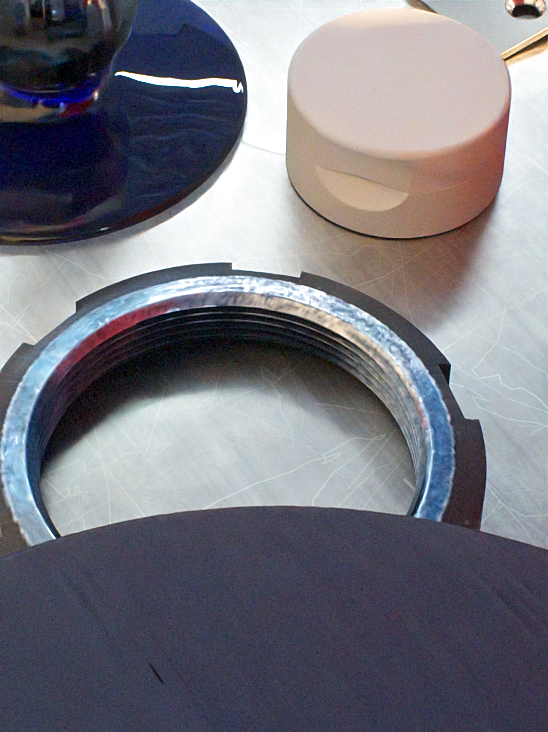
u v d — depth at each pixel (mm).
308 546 268
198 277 426
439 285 444
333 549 267
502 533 398
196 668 240
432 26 467
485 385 424
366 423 417
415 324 436
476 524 386
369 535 271
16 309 437
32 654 251
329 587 256
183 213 458
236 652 243
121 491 404
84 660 246
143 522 285
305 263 448
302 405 420
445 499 387
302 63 457
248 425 416
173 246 451
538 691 236
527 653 243
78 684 242
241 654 242
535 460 411
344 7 510
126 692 239
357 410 419
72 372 412
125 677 241
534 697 235
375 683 236
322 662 240
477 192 453
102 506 401
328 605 251
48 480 405
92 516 399
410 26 467
